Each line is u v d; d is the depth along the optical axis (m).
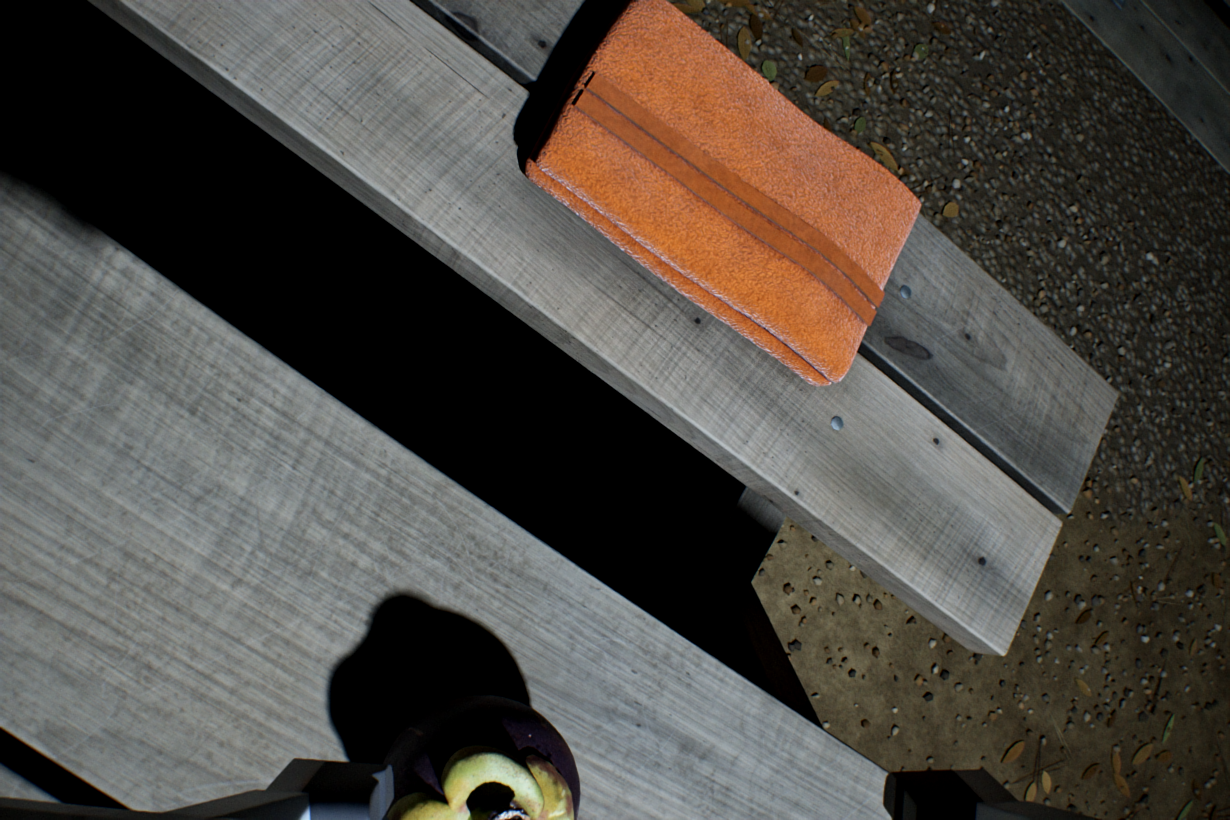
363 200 0.691
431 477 0.348
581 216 0.695
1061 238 1.455
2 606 0.296
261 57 0.648
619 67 0.675
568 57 0.723
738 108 0.701
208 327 0.329
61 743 0.296
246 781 0.313
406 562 0.341
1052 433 0.830
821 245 0.699
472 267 0.690
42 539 0.302
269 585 0.324
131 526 0.312
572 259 0.703
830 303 0.704
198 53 0.634
